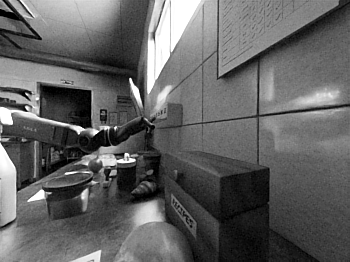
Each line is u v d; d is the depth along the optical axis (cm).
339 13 16.0
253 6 25.2
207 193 14.7
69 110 504.7
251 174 15.1
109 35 220.8
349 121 15.2
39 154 284.1
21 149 244.0
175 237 14.2
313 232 18.0
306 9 17.7
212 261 13.8
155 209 28.7
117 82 343.9
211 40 40.1
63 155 468.1
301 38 19.4
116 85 343.0
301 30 18.3
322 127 17.3
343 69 15.6
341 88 15.8
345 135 15.4
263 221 16.2
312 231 18.1
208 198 14.5
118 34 218.3
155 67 158.0
